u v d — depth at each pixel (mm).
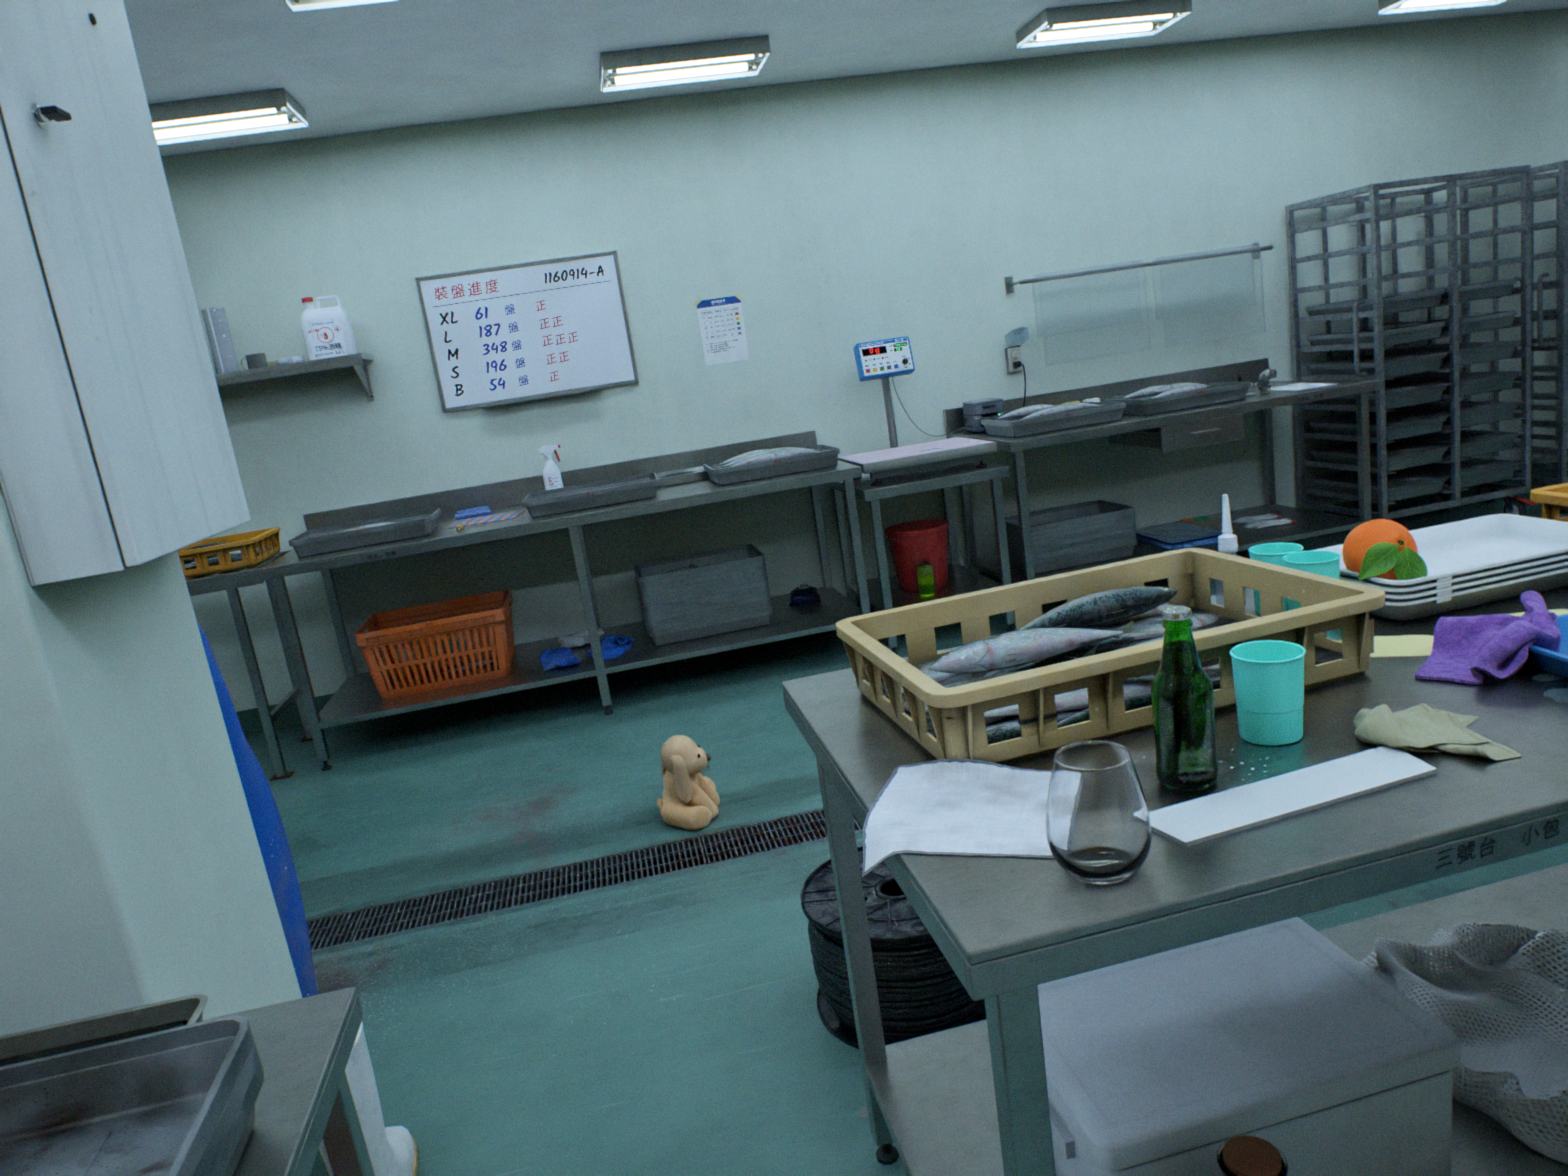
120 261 1379
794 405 4989
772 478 4325
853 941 1628
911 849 1005
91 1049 1069
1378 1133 1248
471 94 4127
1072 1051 1349
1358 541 1474
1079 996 1457
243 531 4637
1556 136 5472
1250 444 5474
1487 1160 1308
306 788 3966
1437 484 5013
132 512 1284
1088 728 1183
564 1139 1892
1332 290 5396
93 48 1406
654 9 3486
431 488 4753
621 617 5028
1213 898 860
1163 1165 1195
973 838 1010
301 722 4841
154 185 1547
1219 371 5337
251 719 4797
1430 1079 1248
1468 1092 1378
